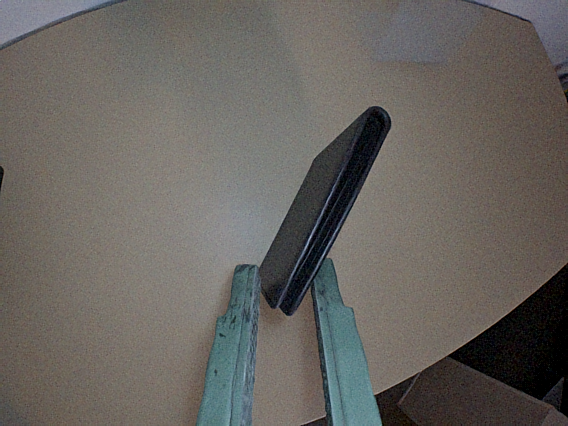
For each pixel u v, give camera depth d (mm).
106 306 180
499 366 1218
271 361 198
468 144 242
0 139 168
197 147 197
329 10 224
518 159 259
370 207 217
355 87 222
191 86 199
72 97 181
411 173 226
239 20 208
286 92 211
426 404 949
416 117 232
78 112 182
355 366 79
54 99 178
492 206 244
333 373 79
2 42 167
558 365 1302
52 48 178
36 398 162
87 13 185
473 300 234
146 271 187
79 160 181
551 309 1336
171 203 192
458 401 823
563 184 281
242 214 200
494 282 240
